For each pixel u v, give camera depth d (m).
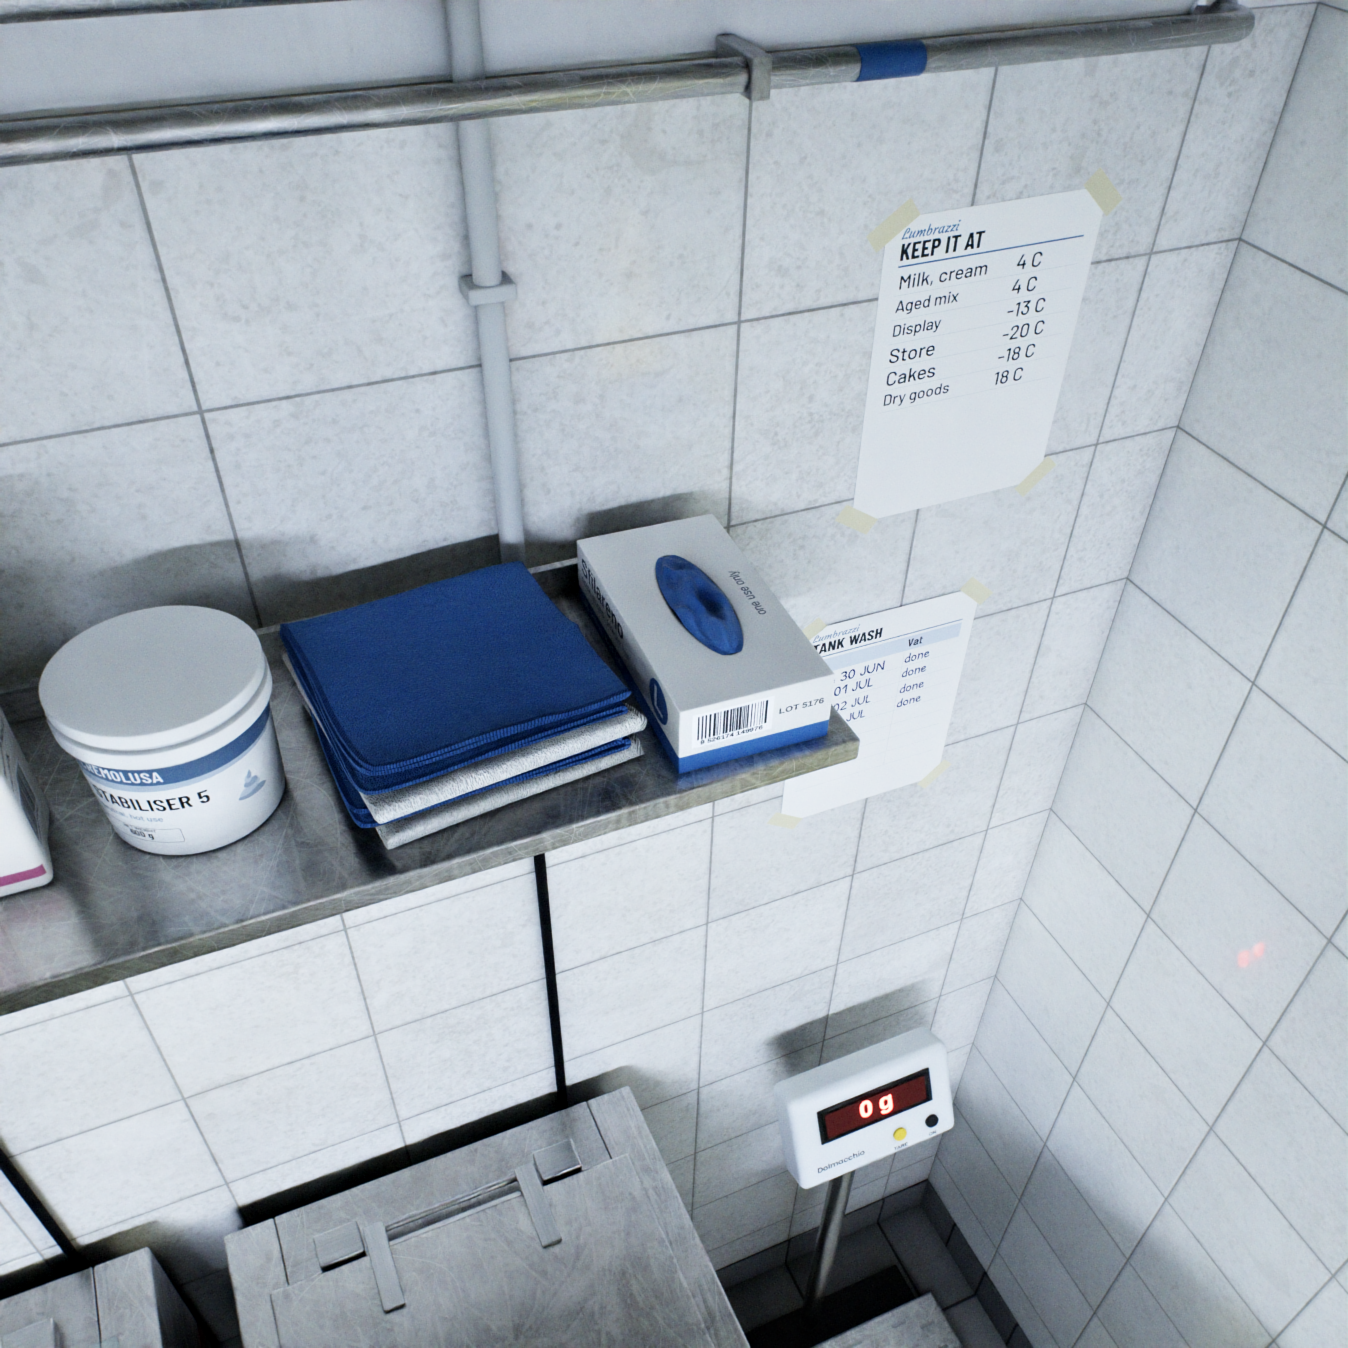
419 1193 1.488
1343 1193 1.353
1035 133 0.974
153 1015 1.213
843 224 0.957
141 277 0.775
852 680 1.318
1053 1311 2.070
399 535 0.974
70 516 0.855
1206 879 1.420
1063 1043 1.807
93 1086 1.244
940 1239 2.418
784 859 1.489
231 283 0.799
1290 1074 1.379
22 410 0.797
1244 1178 1.505
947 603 1.300
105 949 0.747
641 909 1.435
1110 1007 1.670
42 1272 1.413
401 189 0.805
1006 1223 2.143
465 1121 1.577
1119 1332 1.886
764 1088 1.865
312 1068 1.373
